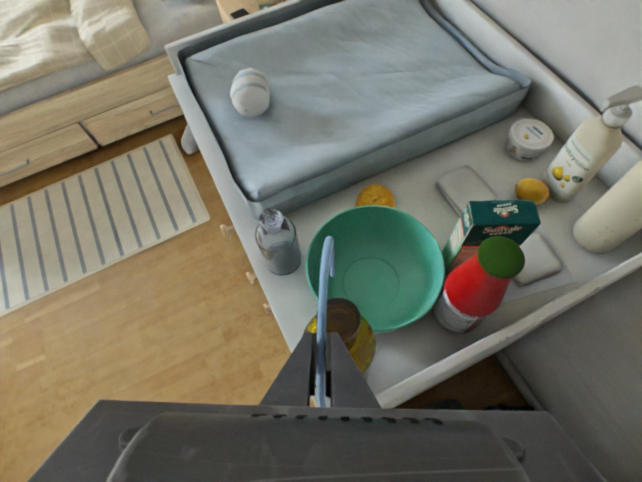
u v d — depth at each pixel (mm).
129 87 1833
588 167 623
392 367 609
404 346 622
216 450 55
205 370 1520
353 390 133
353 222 668
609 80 665
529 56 763
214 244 1764
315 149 738
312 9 924
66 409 1489
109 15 1629
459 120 735
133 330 1612
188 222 1819
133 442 56
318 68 865
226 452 55
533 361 1266
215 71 860
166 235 1798
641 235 677
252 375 1500
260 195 692
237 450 55
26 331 1641
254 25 894
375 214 656
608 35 634
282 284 683
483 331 623
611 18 619
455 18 896
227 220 1815
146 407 94
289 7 920
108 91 1804
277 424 62
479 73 819
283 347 1539
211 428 60
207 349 1556
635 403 924
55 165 2041
